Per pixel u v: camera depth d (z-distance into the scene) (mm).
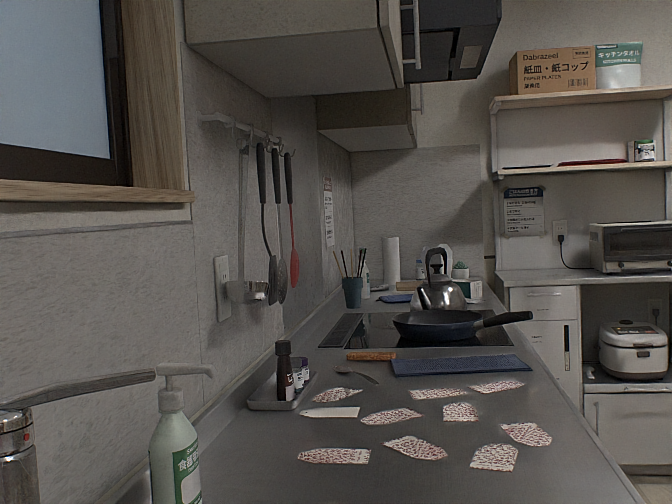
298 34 1115
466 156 3380
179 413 848
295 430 1163
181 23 1136
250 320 1473
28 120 848
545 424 1131
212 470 999
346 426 1171
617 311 3306
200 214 1181
